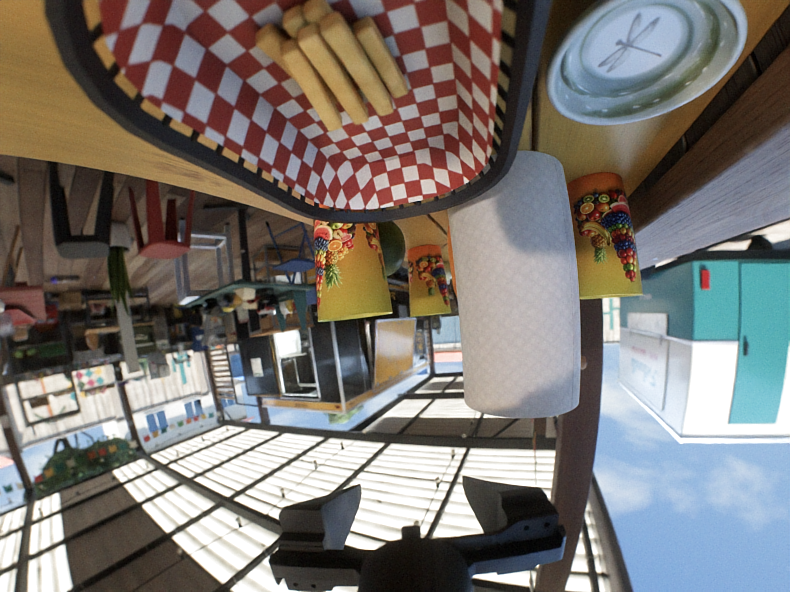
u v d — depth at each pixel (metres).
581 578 1.302
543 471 2.561
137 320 4.168
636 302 3.822
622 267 0.205
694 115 0.094
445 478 2.878
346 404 4.114
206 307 1.695
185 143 0.087
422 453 3.548
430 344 7.875
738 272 1.756
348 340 4.183
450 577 0.097
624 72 0.078
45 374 2.906
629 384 4.357
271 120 0.116
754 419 1.861
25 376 2.515
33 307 0.726
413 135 0.156
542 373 0.210
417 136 0.157
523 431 3.644
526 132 0.152
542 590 1.061
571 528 0.952
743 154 0.071
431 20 0.071
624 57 0.069
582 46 0.070
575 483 0.918
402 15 0.068
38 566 1.438
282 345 4.683
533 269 0.195
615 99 0.095
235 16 0.057
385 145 0.166
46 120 0.062
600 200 0.202
